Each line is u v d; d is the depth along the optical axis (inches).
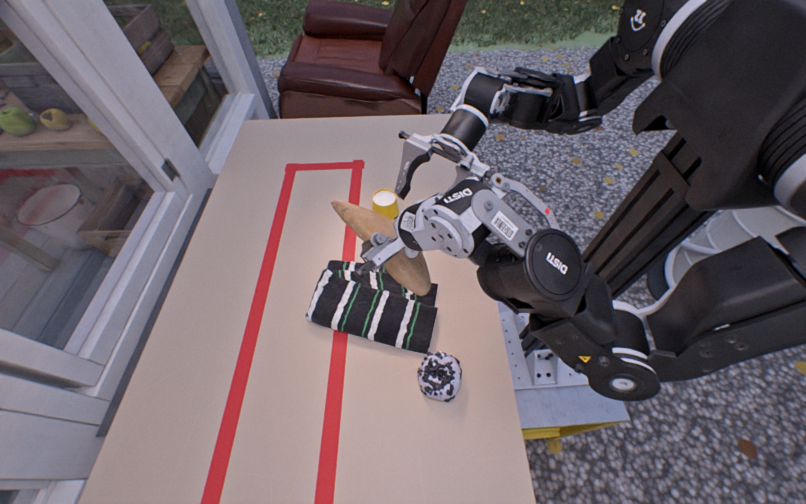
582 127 22.84
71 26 24.64
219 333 26.18
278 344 25.52
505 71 19.03
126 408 23.25
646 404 47.23
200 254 30.61
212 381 24.11
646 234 16.05
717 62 11.13
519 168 75.56
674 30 12.88
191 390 23.80
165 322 26.86
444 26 49.75
